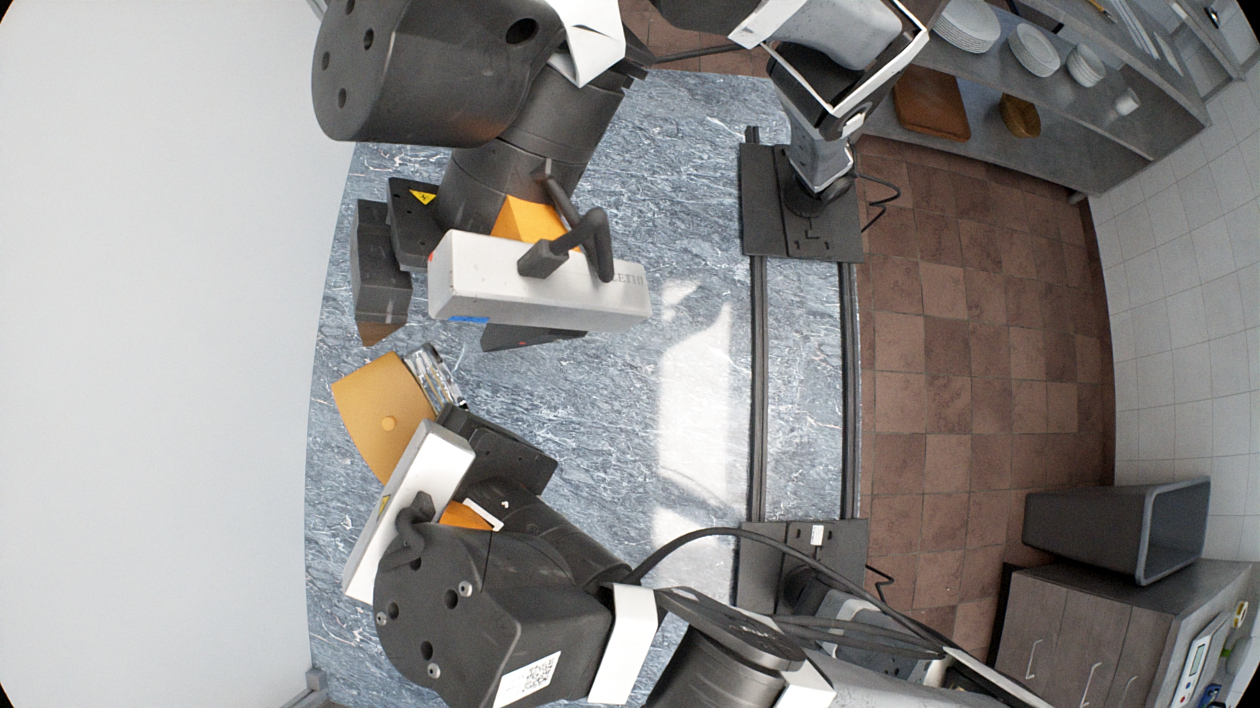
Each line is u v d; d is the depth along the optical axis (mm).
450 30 123
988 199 1610
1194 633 490
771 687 161
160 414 391
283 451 625
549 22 141
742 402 695
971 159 1638
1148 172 1154
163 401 396
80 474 269
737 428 689
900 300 1543
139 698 265
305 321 680
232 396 517
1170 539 939
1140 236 1254
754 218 712
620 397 697
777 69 352
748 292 721
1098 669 752
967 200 1607
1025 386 1492
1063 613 977
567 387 700
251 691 465
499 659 132
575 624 157
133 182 324
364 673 628
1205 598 525
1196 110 719
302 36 553
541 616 146
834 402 694
